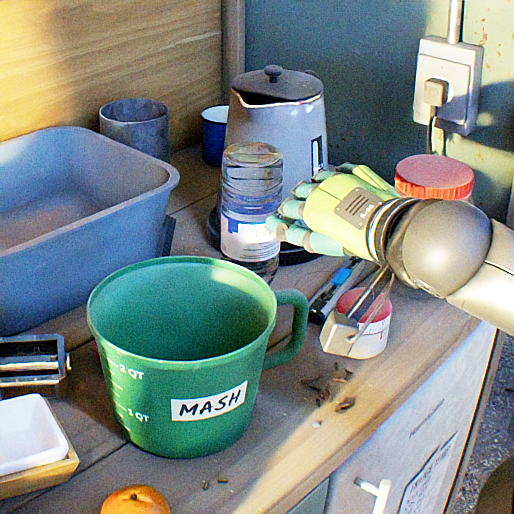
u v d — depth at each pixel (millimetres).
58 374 768
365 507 845
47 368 789
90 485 653
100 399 770
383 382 771
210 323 786
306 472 659
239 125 991
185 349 800
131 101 1216
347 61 1219
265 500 628
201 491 643
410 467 922
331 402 749
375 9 1155
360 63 1201
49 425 668
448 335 837
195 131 1393
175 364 620
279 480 651
